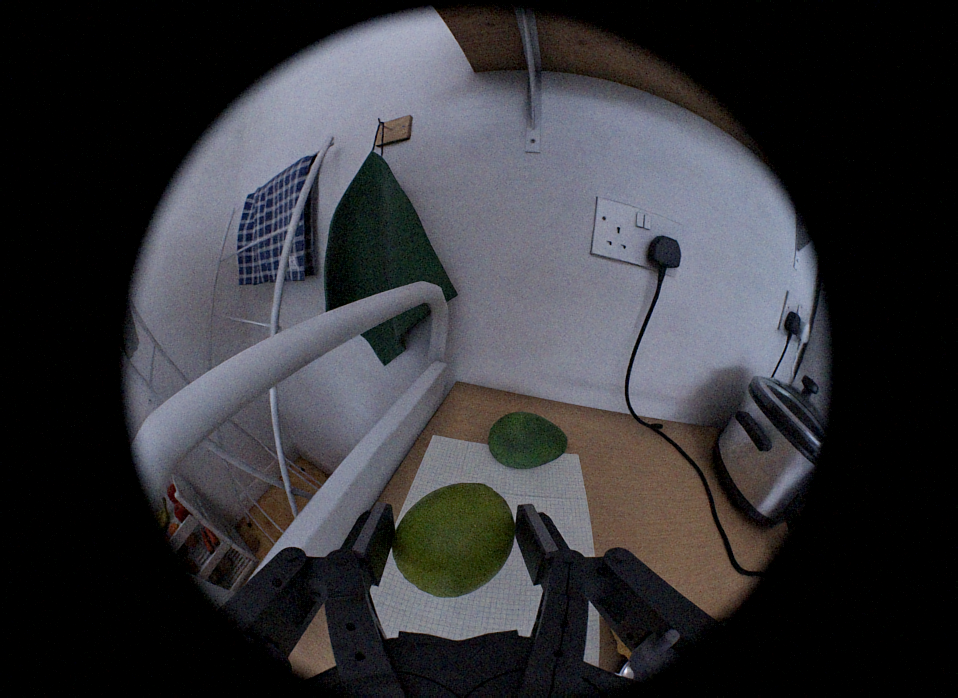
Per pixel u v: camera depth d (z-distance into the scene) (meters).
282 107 0.204
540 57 0.115
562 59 0.109
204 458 0.421
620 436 0.318
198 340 0.411
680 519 0.171
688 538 0.144
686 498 0.195
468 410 0.366
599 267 0.286
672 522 0.171
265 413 0.775
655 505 0.199
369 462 0.179
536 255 0.305
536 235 0.292
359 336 0.465
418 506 0.091
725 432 0.225
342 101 0.214
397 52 0.142
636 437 0.313
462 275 0.349
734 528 0.121
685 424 0.333
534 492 0.236
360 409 0.582
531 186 0.260
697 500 0.186
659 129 0.145
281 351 0.089
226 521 0.445
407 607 0.116
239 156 0.291
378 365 0.486
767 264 0.152
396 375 0.483
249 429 0.679
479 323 0.378
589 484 0.243
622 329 0.313
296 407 0.739
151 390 0.077
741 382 0.259
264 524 0.577
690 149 0.138
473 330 0.387
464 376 0.434
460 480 0.248
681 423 0.337
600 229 0.254
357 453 0.181
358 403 0.573
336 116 0.236
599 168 0.217
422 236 0.280
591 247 0.273
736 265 0.190
